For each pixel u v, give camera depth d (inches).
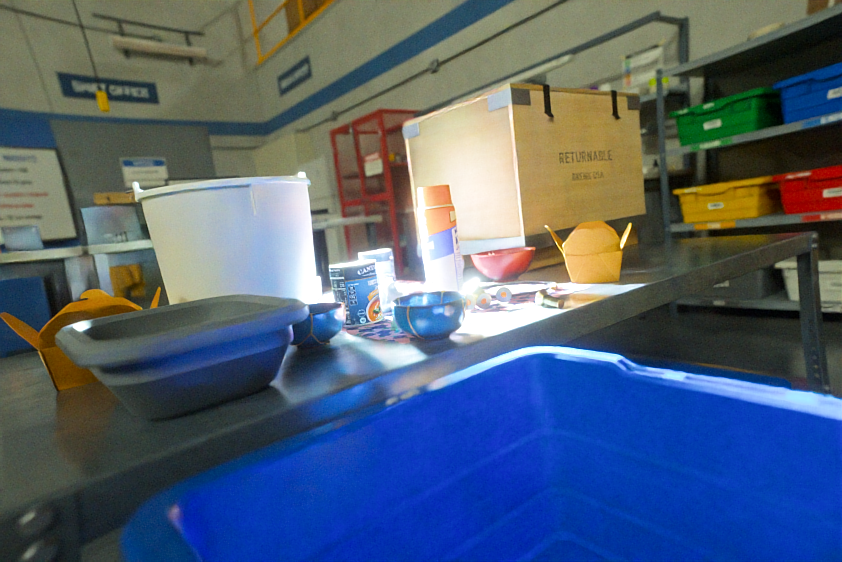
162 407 21.48
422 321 28.48
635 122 67.34
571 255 42.92
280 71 316.42
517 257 47.77
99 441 20.97
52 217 177.55
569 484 22.24
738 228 136.12
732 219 115.43
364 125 221.08
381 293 40.37
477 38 192.30
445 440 19.43
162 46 303.07
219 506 14.47
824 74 100.88
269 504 15.32
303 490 15.96
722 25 132.92
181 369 21.08
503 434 21.29
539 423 22.51
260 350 23.03
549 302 34.80
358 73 254.03
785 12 124.82
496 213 56.03
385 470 17.77
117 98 296.70
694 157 141.23
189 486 14.32
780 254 53.90
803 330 61.24
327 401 22.77
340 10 256.94
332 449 16.57
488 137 55.18
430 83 215.57
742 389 17.35
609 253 41.94
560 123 57.41
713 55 112.23
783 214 110.74
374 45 240.60
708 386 17.56
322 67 278.72
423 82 218.80
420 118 62.77
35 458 20.42
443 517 19.03
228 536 14.61
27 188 174.20
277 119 330.84
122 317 28.85
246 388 23.51
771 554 16.87
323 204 241.63
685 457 18.37
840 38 119.57
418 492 18.56
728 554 17.75
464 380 20.21
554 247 59.16
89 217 104.99
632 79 150.60
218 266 34.79
